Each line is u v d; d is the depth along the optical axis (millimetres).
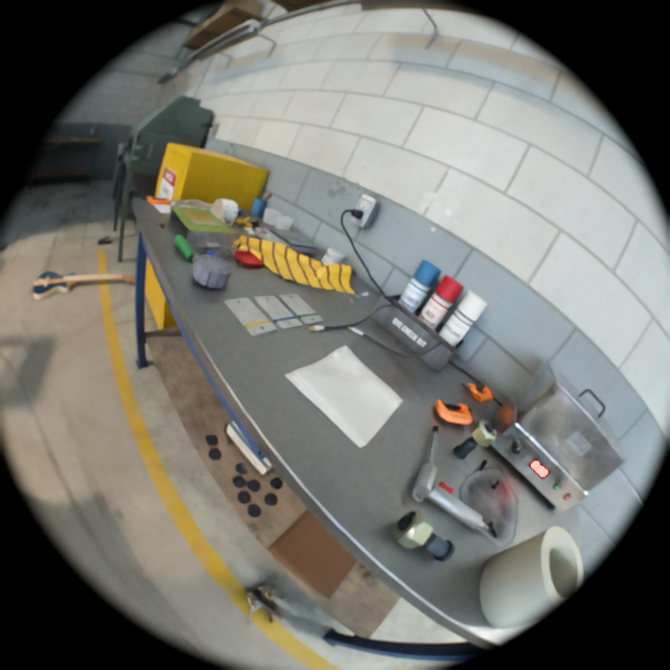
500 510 324
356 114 838
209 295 475
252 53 1169
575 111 353
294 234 970
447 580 204
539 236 565
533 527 305
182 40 2247
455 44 495
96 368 1008
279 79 1055
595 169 389
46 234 1458
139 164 1369
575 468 326
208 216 736
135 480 749
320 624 575
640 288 375
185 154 905
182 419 887
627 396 427
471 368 762
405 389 508
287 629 522
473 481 364
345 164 924
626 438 419
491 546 258
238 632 449
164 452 917
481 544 259
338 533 240
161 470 847
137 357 1165
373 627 488
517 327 655
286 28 932
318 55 863
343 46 768
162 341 1137
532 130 480
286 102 1055
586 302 506
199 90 1748
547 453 369
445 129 654
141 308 998
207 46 1010
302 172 1071
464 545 253
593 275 478
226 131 1447
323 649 474
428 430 432
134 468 784
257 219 1094
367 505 270
